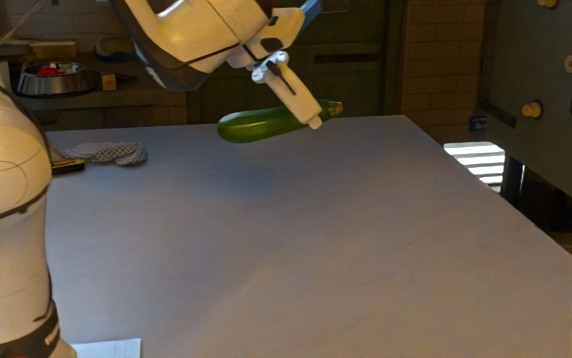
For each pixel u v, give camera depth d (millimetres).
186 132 1821
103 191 1445
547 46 2126
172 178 1515
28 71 2104
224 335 964
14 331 687
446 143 3069
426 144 1739
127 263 1156
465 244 1227
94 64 2429
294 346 941
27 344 695
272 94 2946
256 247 1212
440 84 2956
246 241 1233
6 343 684
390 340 955
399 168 1579
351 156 1653
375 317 1008
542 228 3257
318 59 2907
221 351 930
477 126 3061
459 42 2904
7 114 593
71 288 1080
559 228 3226
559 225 3220
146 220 1313
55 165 1538
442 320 1002
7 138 566
